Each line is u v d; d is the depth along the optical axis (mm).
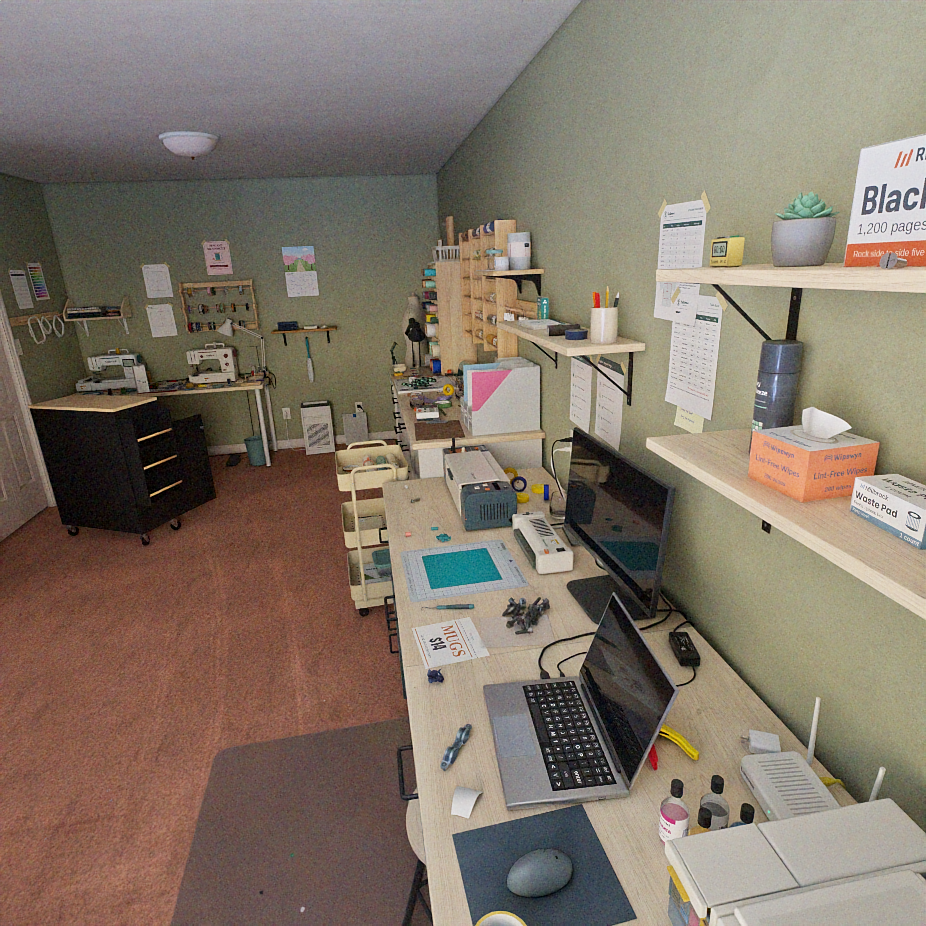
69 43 2068
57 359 4926
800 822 837
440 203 5332
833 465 871
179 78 2485
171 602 3207
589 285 2072
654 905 886
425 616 1643
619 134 1738
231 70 2417
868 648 1007
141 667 2682
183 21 1932
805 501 881
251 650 2767
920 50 819
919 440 876
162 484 3960
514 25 2091
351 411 5917
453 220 4300
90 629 2993
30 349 4542
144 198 5066
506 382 2708
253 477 5113
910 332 874
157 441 3786
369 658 2671
